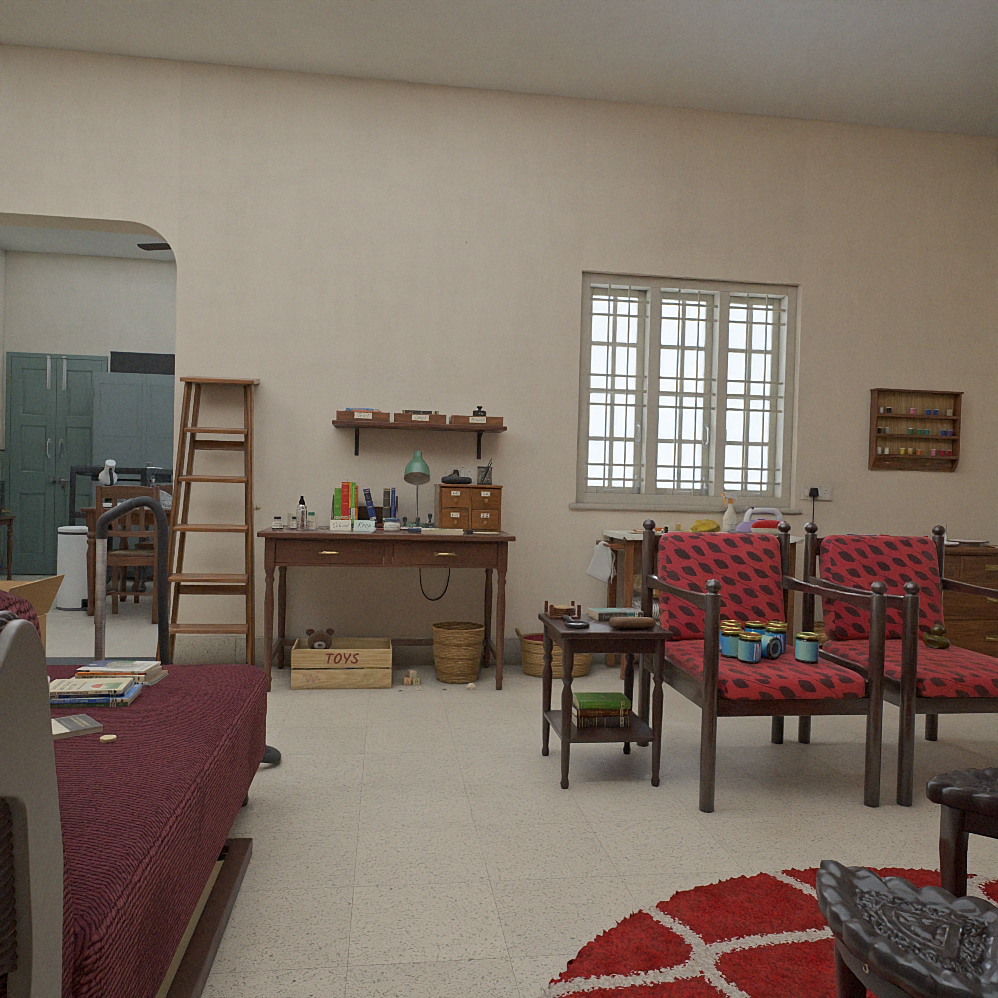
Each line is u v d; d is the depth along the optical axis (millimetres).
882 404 4844
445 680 4100
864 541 3243
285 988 1606
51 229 7269
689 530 4657
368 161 4409
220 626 4056
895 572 3223
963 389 4924
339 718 3446
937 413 4856
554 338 4571
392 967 1684
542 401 4570
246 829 2330
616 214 4605
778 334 4904
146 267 8173
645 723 2904
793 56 4068
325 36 3997
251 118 4321
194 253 4296
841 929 1103
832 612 3182
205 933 1709
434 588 4510
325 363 4401
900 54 4023
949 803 1597
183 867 1484
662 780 2811
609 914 1917
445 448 4501
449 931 1826
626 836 2350
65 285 8072
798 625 4811
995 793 1559
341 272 4402
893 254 4842
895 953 1014
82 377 8080
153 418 7728
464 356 4504
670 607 3083
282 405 4375
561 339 4577
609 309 4675
